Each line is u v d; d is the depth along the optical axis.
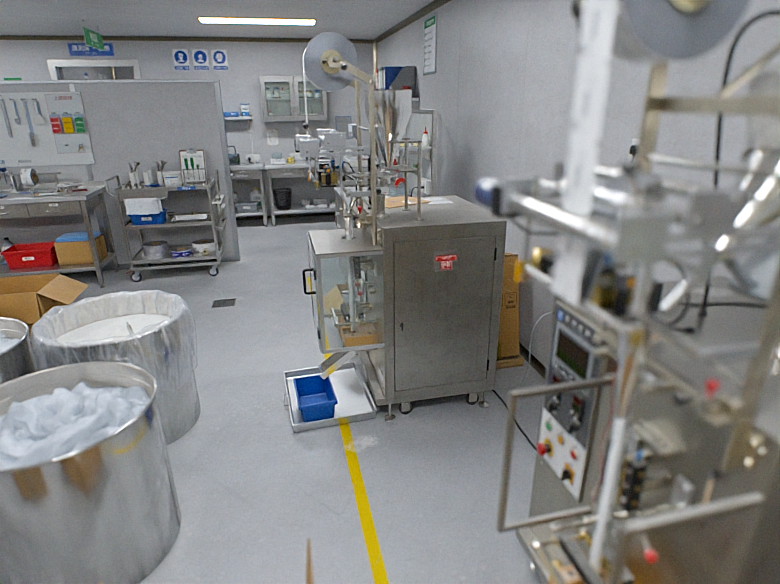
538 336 3.122
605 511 1.087
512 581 1.730
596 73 0.735
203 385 2.968
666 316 1.278
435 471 2.259
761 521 0.860
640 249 0.663
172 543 1.869
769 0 1.497
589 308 0.816
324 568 1.785
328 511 2.039
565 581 1.119
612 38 0.743
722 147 1.711
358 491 2.144
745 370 1.016
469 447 2.415
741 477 0.882
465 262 2.373
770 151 0.858
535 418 2.634
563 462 1.472
